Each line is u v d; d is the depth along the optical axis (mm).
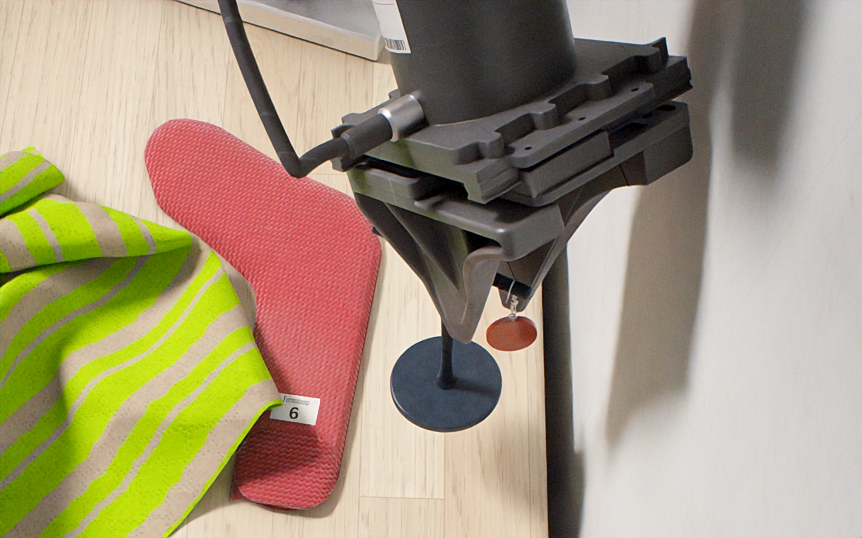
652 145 373
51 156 656
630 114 374
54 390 598
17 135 662
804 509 285
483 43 362
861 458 253
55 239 587
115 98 668
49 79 675
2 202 605
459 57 366
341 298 610
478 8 357
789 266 301
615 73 375
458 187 401
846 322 264
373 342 607
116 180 648
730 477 343
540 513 570
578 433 590
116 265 625
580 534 576
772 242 314
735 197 347
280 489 572
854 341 259
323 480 573
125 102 667
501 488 575
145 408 572
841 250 268
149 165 646
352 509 575
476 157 365
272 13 668
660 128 371
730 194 352
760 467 318
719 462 355
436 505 574
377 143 385
